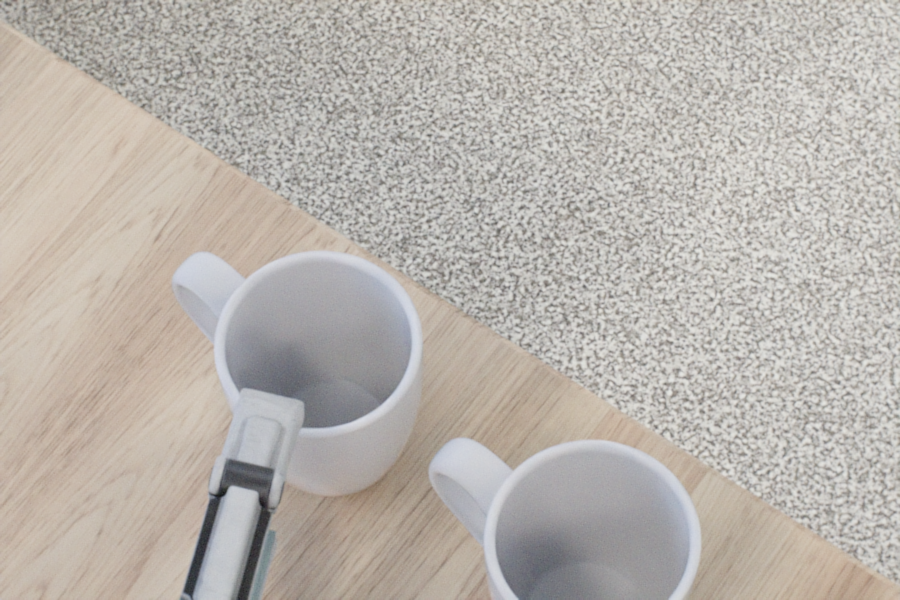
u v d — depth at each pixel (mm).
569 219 1955
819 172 1972
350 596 1012
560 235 1949
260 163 1984
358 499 1032
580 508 980
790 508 1837
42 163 1111
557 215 1957
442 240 1948
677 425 1870
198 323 1014
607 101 2006
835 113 1997
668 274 1931
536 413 1049
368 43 2036
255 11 2053
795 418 1871
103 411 1053
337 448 948
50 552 1023
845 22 2039
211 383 1058
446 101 2008
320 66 2026
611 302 1920
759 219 1952
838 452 1857
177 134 1117
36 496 1035
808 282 1925
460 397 1053
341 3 2055
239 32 2043
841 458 1855
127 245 1090
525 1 2053
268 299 985
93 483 1037
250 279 967
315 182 1975
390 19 2047
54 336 1070
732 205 1959
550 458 931
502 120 1999
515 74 2019
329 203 1966
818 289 1922
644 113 2000
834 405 1876
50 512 1031
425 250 1944
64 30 2048
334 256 971
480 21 2044
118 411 1053
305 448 947
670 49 2028
